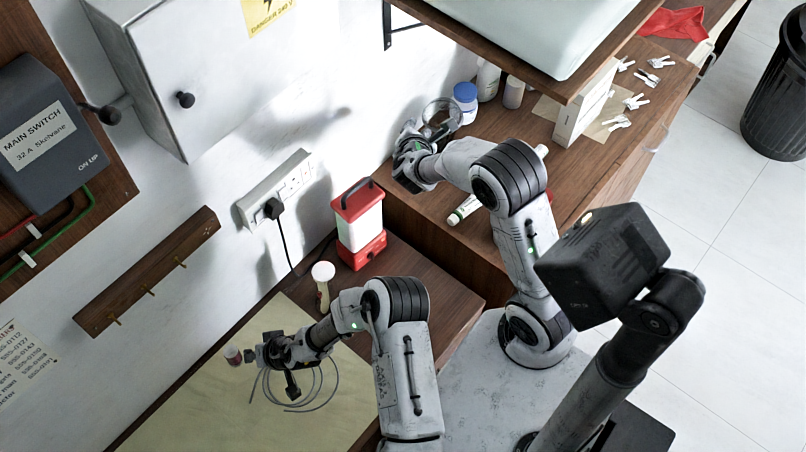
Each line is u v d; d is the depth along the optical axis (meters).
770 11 3.355
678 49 2.121
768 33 3.274
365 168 1.667
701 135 2.940
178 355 1.455
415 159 1.164
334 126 1.427
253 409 1.476
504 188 0.900
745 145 2.914
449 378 1.150
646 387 2.354
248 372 1.521
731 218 2.720
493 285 1.655
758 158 2.878
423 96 1.696
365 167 1.663
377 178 1.705
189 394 1.493
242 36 0.899
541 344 1.068
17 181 0.756
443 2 1.122
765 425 2.289
